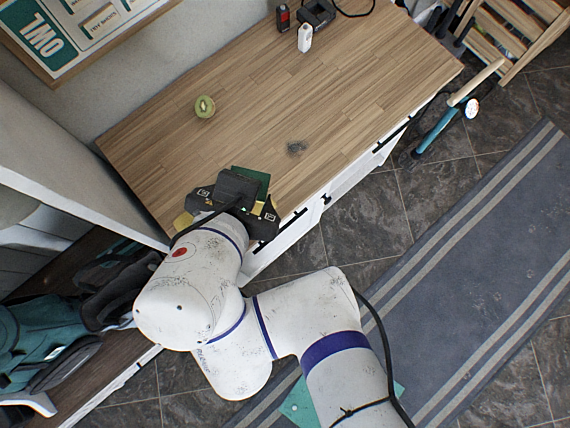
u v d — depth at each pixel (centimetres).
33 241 105.8
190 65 97.1
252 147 92.9
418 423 150.5
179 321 41.2
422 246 167.4
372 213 171.4
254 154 92.5
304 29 91.7
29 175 43.2
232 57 98.9
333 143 93.1
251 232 61.3
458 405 152.0
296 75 97.6
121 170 91.7
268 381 154.9
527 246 167.1
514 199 172.3
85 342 99.6
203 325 41.3
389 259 166.5
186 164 92.0
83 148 87.7
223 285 46.1
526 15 152.3
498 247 167.1
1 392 90.3
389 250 167.4
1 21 55.9
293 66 98.2
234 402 153.1
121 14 69.7
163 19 79.5
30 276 119.0
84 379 112.2
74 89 77.6
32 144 53.2
